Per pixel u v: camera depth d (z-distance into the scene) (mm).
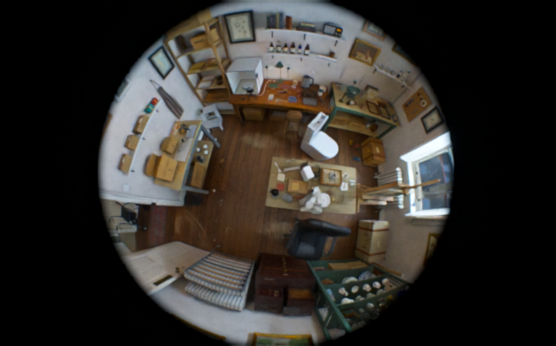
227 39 1233
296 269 1444
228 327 596
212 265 1265
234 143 2485
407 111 1411
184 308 636
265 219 2102
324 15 772
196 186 1966
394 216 1657
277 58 1581
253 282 1538
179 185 1395
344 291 957
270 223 2084
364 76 1515
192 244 1953
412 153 1273
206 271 1091
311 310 863
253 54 1528
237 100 1857
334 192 1443
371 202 1420
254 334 552
